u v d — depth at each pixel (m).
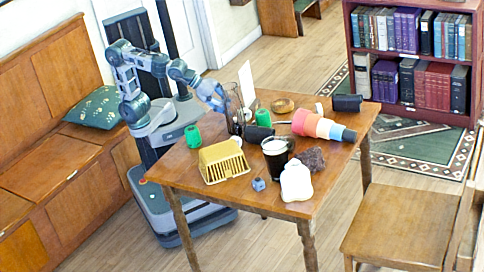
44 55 3.071
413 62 3.284
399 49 3.234
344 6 3.278
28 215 2.640
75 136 3.097
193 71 2.273
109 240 2.998
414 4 3.015
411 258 1.910
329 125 2.078
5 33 2.879
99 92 3.239
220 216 2.854
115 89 3.238
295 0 5.046
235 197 1.936
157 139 2.622
